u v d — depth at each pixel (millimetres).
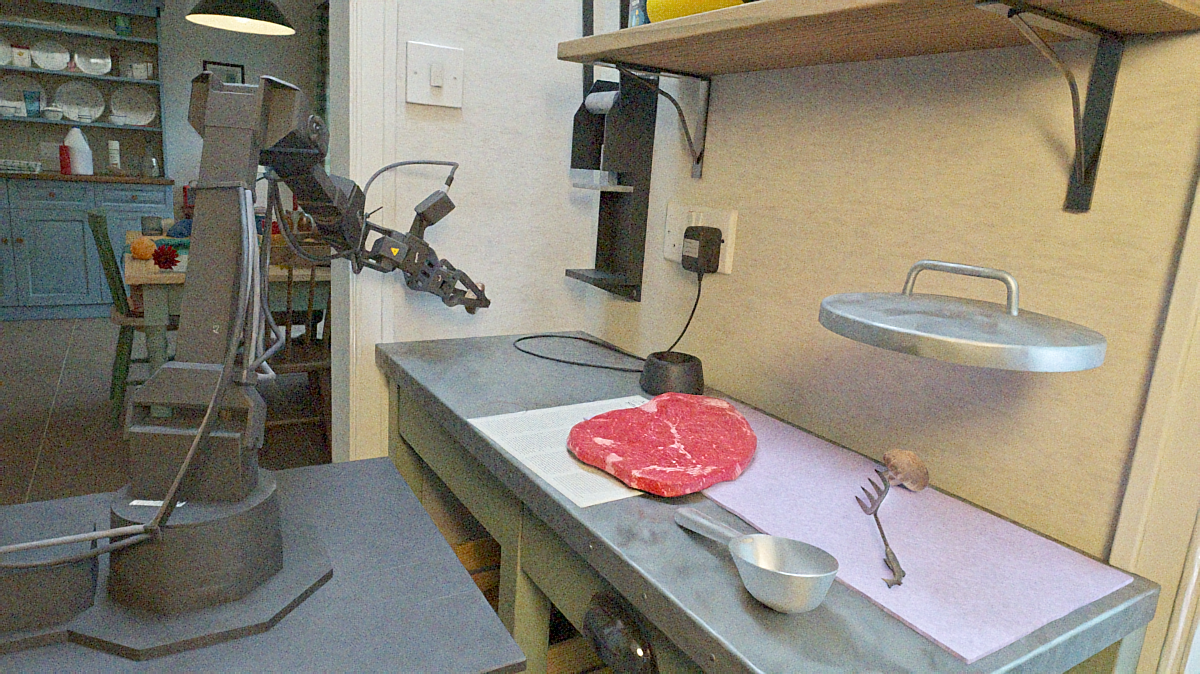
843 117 827
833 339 855
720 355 1024
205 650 553
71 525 611
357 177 1057
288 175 799
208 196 634
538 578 736
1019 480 681
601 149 1150
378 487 842
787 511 642
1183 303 551
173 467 605
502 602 811
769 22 644
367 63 1034
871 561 571
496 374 1005
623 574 559
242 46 5260
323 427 2994
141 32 4919
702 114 1019
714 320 1031
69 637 552
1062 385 645
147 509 589
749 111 952
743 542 537
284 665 544
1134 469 584
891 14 574
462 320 1207
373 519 768
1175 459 566
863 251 814
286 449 2934
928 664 458
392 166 1055
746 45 756
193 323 620
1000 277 539
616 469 679
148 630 557
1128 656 574
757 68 908
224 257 628
